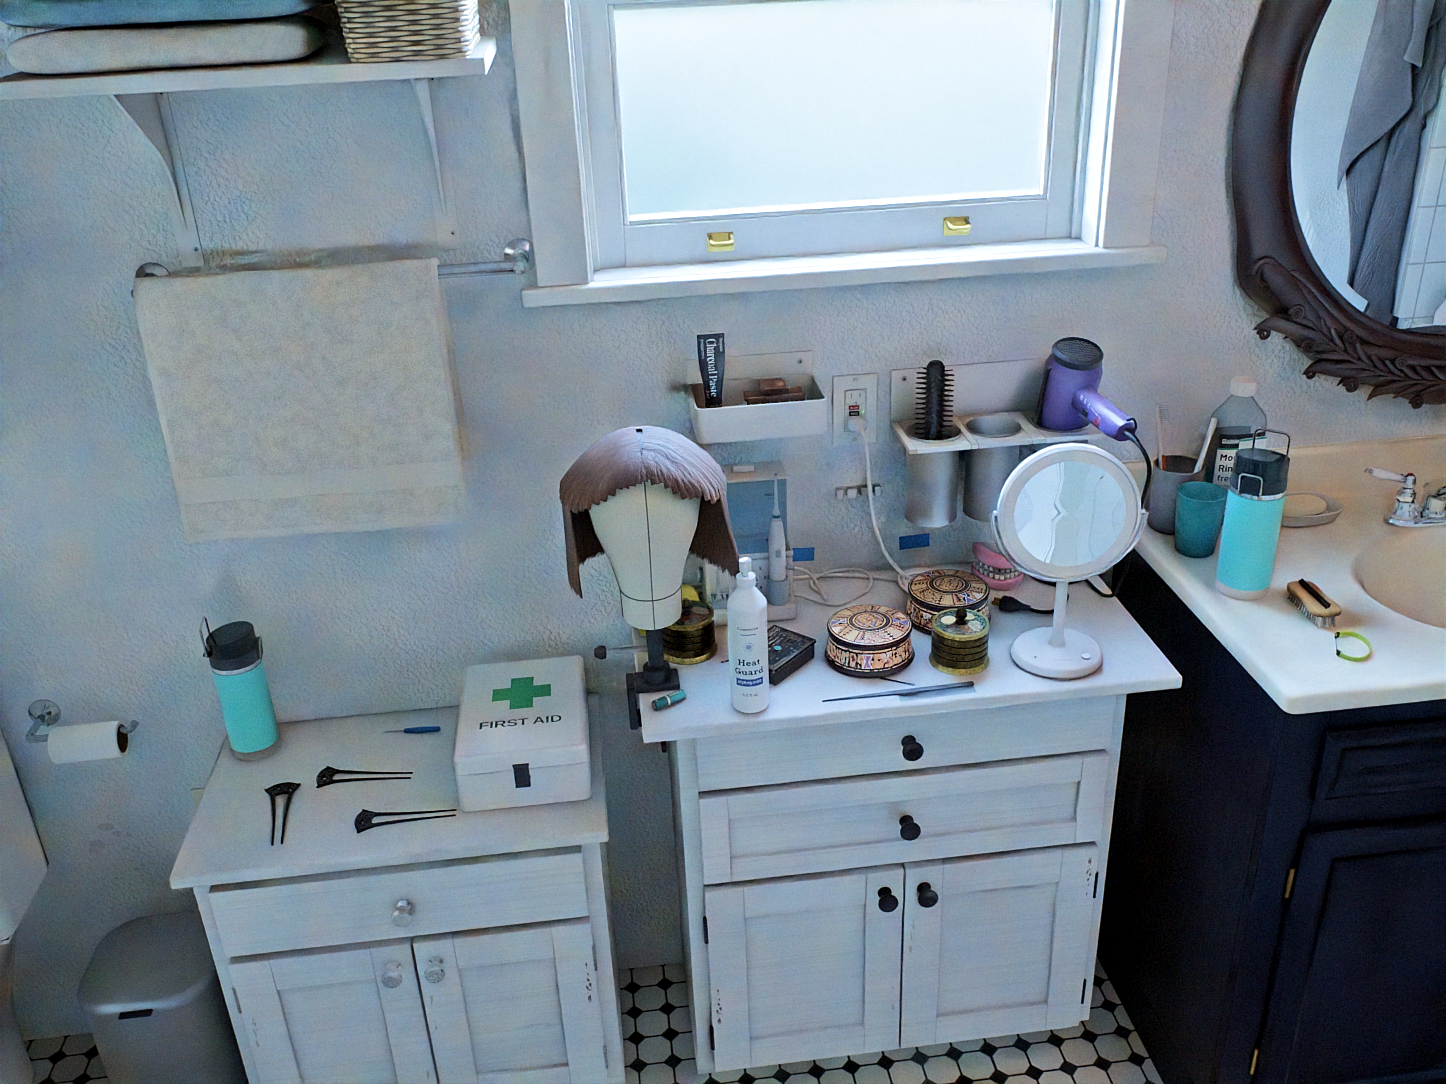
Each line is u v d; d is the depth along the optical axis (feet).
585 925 6.233
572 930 6.237
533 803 6.121
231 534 6.058
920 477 6.353
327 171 5.686
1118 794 7.293
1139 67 5.868
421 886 6.010
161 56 4.620
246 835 6.014
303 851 5.895
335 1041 6.395
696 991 6.612
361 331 5.723
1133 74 5.878
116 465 6.149
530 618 6.785
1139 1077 7.062
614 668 6.982
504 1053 6.570
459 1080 6.577
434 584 6.630
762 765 5.963
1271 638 5.677
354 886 5.962
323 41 5.073
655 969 7.919
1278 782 5.535
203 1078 6.891
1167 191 6.196
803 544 6.792
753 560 6.387
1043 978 6.827
